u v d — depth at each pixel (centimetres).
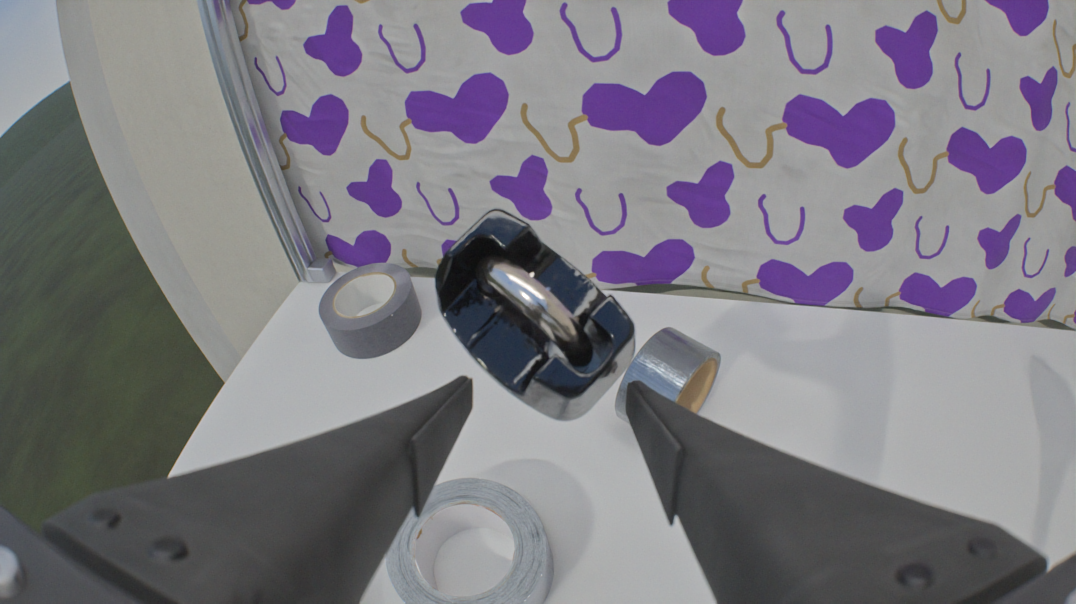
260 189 56.8
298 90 49.8
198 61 58.2
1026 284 43.0
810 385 46.1
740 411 45.0
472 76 46.5
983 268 43.8
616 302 12.1
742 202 49.8
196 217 84.0
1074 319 42.5
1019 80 28.5
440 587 34.8
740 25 37.4
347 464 6.6
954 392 41.7
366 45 45.8
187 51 57.0
